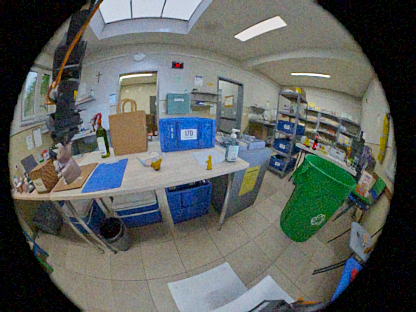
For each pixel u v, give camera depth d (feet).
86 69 3.244
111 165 1.680
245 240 2.628
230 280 1.491
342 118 4.598
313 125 9.434
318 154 3.465
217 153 2.427
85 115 4.916
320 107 7.690
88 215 1.820
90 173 1.339
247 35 3.839
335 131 6.444
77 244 1.197
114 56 4.037
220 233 2.946
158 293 1.055
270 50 4.899
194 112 9.022
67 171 0.451
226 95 13.001
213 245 2.556
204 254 2.283
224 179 3.059
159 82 6.780
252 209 3.824
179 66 6.665
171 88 7.392
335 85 3.832
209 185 3.100
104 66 4.081
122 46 3.915
